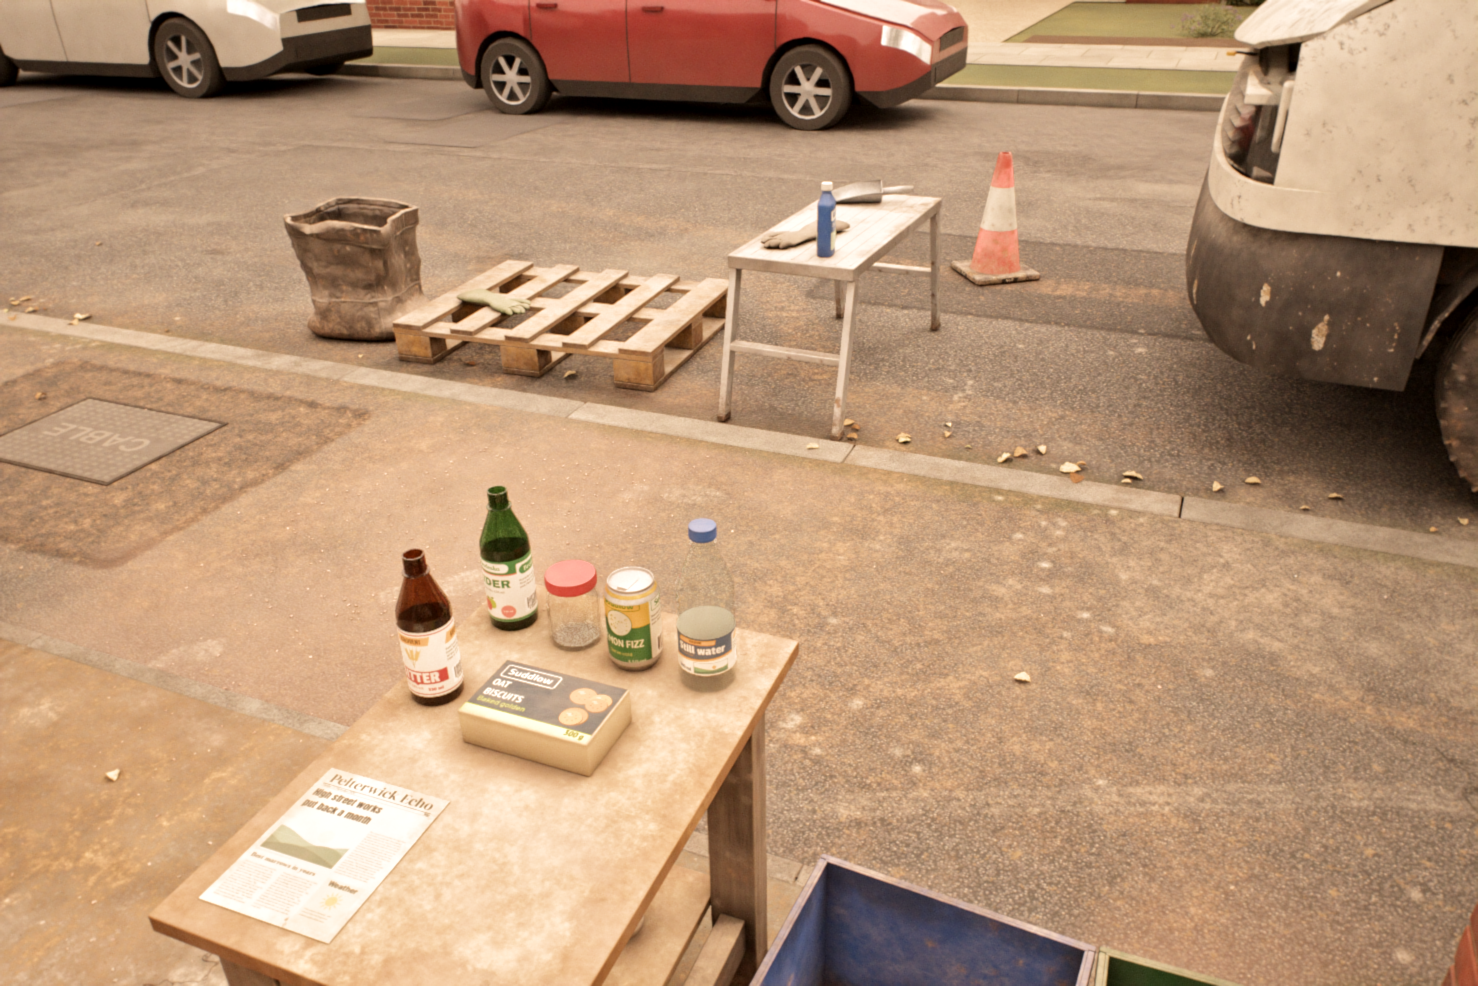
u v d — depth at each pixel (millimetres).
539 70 8540
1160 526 2853
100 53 10093
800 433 3396
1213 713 2203
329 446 3390
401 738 1241
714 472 3178
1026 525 2873
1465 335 2702
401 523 2957
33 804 2050
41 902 1846
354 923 1017
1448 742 2114
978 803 1999
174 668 2412
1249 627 2456
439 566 2760
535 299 4199
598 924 1009
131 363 4054
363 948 992
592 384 3777
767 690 1302
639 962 1476
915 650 2408
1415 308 2639
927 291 4580
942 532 2851
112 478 3223
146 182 6766
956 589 2616
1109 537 2811
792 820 1972
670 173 6665
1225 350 2980
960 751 2121
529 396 3688
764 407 3575
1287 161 2642
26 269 5158
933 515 2930
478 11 8529
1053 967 1393
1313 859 1868
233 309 4576
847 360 3278
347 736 1246
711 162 6917
